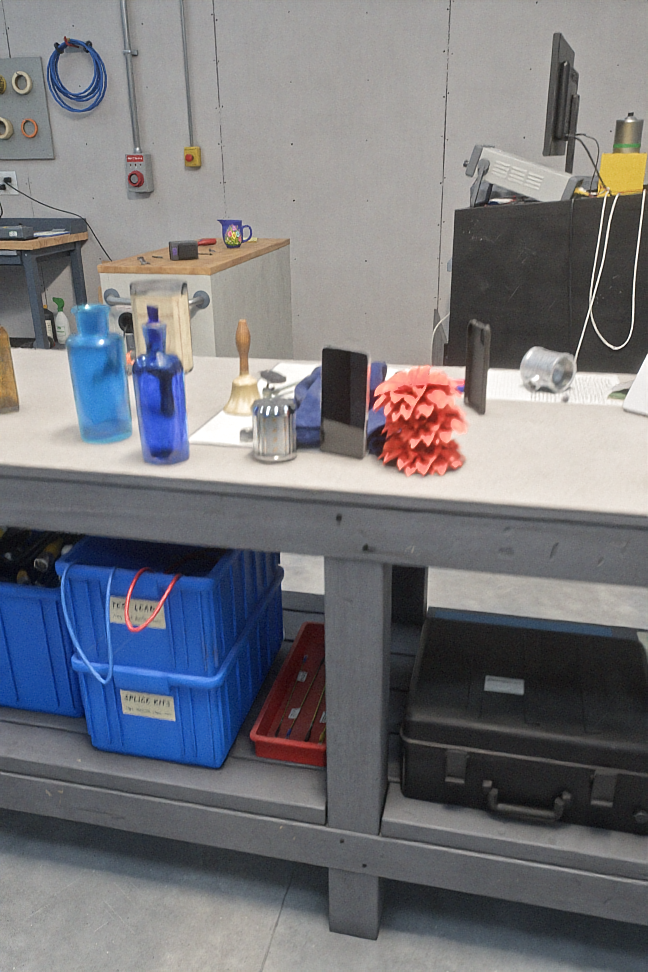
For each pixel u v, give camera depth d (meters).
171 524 1.182
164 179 4.527
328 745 1.279
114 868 1.582
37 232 4.671
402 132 4.151
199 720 1.381
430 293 4.433
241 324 1.366
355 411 1.164
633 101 3.864
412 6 3.922
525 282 2.454
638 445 1.236
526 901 1.304
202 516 1.164
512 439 1.270
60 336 4.829
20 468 1.203
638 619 2.398
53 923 1.470
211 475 1.144
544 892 1.288
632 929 1.443
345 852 1.354
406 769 1.330
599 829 1.287
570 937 1.430
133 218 4.656
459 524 1.076
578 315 2.434
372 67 4.066
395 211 4.309
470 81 3.989
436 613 1.894
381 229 4.362
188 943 1.429
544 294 2.447
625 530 1.026
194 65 4.257
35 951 1.419
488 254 2.463
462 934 1.439
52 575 1.545
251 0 4.075
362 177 4.281
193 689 1.357
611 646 1.465
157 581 1.269
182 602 1.287
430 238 4.321
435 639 1.493
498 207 2.401
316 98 4.182
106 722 1.426
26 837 1.658
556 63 2.358
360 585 1.150
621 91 3.859
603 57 3.822
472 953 1.404
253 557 1.493
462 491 1.077
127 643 1.348
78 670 1.384
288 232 4.483
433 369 1.689
